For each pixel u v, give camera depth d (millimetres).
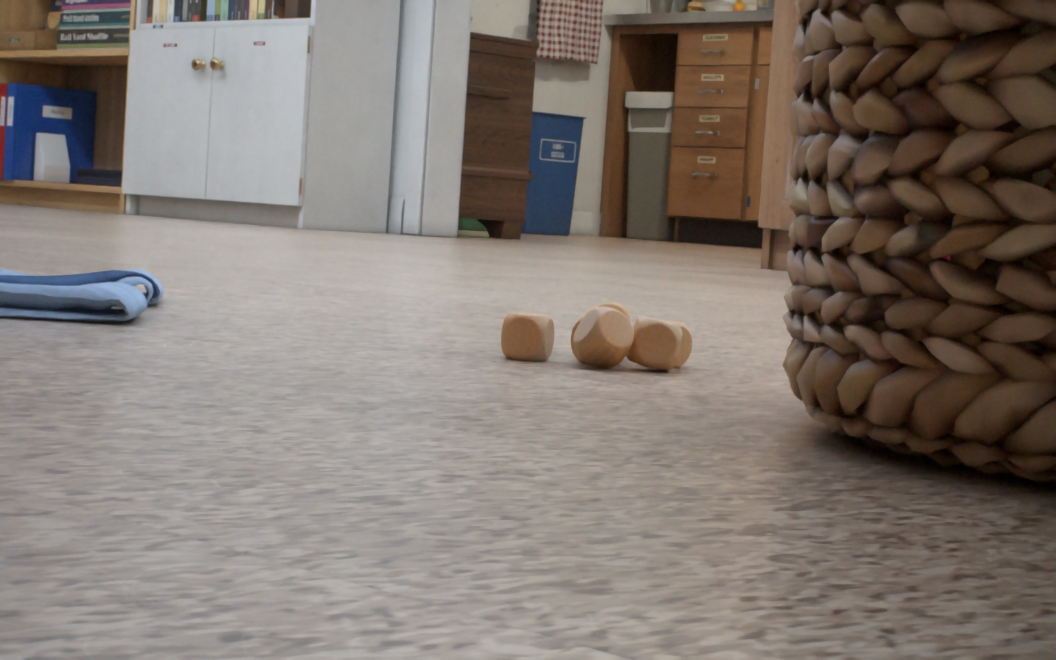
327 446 662
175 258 2342
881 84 719
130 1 5725
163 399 774
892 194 709
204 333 1146
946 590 468
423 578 439
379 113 5252
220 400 785
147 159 5558
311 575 434
